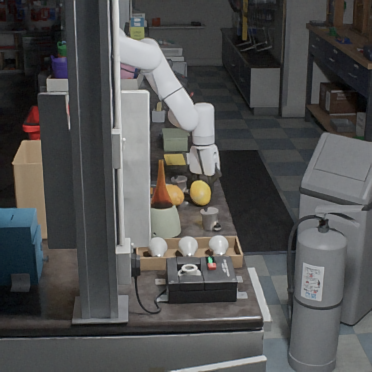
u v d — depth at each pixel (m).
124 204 1.783
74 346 1.789
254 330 1.814
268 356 3.107
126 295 1.891
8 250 1.906
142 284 1.958
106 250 1.721
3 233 1.887
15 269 1.927
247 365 1.769
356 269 3.208
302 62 6.514
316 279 2.812
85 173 1.648
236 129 6.311
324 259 2.774
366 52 4.764
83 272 1.731
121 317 1.788
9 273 1.931
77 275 2.003
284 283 3.724
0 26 8.491
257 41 7.910
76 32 1.531
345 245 2.794
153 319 1.790
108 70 1.560
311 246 2.780
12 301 1.864
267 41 7.203
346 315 3.310
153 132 3.278
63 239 1.806
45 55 8.139
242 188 4.978
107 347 1.796
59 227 1.793
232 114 6.769
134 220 1.800
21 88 7.772
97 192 1.666
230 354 1.829
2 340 1.769
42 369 1.808
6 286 1.938
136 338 1.792
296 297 2.913
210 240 2.101
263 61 6.732
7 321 1.771
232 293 1.861
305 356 2.951
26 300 1.870
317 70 6.550
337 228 3.214
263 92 6.664
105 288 1.758
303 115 6.697
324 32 5.786
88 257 1.724
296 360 2.987
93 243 1.712
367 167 3.137
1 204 4.707
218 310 1.831
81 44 1.541
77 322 1.764
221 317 1.800
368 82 4.713
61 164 1.734
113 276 1.740
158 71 2.315
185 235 2.253
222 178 5.160
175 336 1.798
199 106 2.427
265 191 4.923
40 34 8.245
